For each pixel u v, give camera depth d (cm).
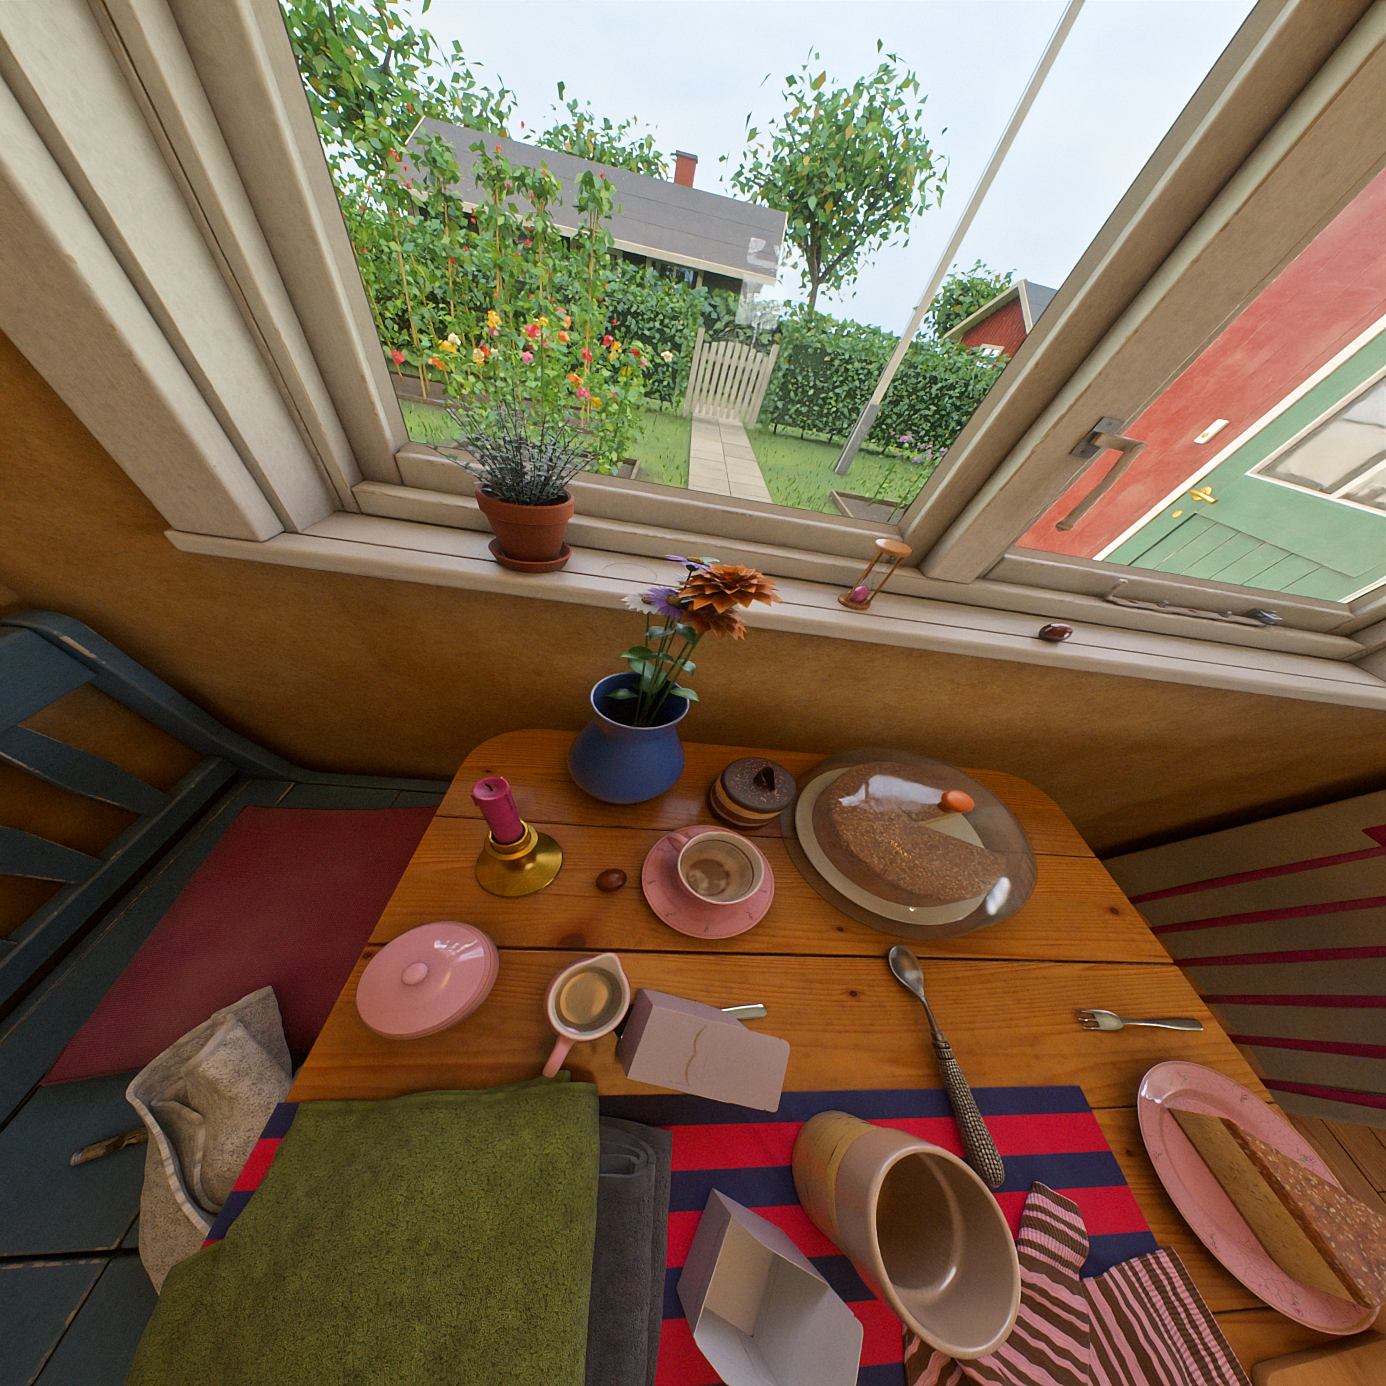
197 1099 36.8
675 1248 27.3
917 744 68.3
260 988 45.9
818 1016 38.1
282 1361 19.8
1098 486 36.9
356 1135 27.3
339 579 41.9
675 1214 28.3
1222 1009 87.2
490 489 34.6
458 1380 19.9
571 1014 34.7
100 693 52.3
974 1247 24.0
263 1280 22.1
